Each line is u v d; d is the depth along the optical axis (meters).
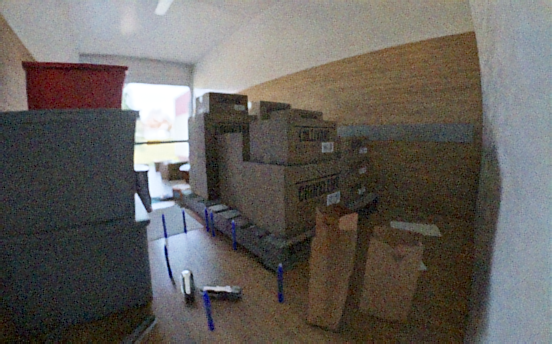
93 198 0.490
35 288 0.361
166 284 0.708
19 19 0.709
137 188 1.407
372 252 0.532
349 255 0.508
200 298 0.648
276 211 0.857
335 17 1.715
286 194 0.818
